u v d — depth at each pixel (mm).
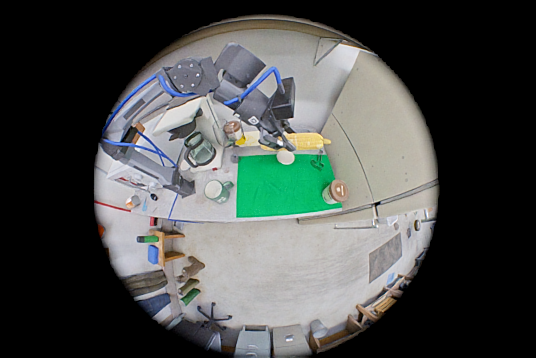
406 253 910
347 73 265
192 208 443
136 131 143
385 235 1135
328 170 516
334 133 480
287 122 239
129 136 124
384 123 187
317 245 1179
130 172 253
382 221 1131
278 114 133
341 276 993
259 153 546
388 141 192
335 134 474
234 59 86
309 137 232
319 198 463
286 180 492
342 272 1014
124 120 76
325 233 1229
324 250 1150
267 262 1118
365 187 323
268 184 485
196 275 1002
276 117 139
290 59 262
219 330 661
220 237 1214
